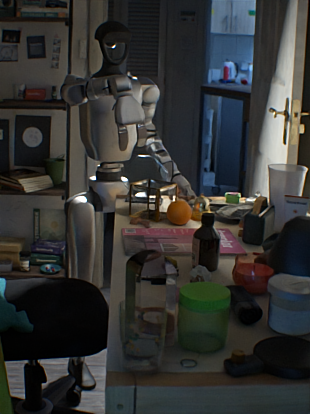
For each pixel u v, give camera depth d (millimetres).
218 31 6185
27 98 2835
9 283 1927
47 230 3068
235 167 5220
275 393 908
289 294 1035
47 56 2866
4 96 2904
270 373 933
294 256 890
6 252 2913
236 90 3916
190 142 4540
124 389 892
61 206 3057
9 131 2940
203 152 4689
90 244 2148
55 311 1743
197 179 4477
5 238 2997
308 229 892
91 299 1837
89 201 2159
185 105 4468
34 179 2788
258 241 1555
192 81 4426
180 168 4587
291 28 2207
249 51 6545
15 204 3043
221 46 6519
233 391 903
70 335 1608
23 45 2847
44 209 3052
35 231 3065
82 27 2839
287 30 2289
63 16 2662
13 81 2888
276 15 2449
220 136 5219
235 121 5131
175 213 1695
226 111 5147
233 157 5208
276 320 1070
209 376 927
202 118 4365
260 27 2763
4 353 1556
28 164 2990
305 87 2466
